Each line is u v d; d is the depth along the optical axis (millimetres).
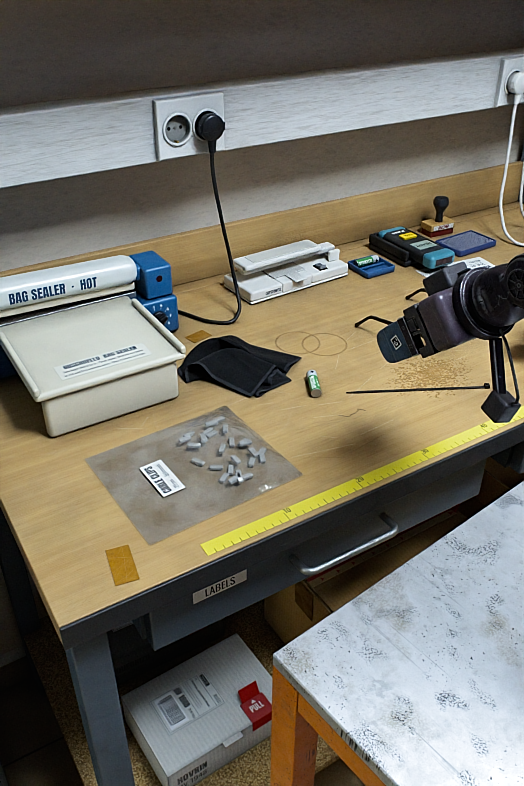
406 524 980
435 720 605
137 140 1020
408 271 1318
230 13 1120
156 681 1270
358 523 917
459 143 1507
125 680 1350
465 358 1063
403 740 591
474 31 1387
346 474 844
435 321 685
